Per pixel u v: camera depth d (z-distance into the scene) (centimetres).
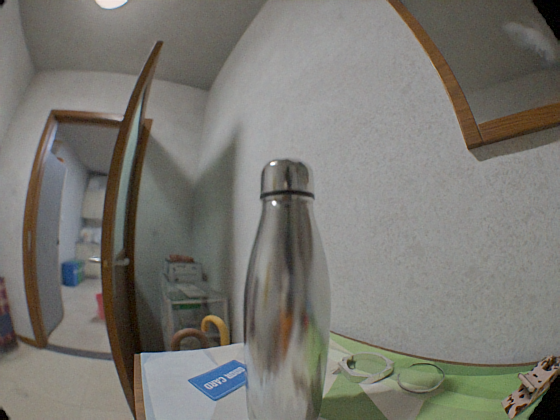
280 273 12.5
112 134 244.1
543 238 7.7
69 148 248.0
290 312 11.7
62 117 105.6
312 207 15.3
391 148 30.6
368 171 34.7
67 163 251.6
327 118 44.6
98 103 124.7
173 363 21.5
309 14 51.9
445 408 7.5
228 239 90.0
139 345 119.6
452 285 19.5
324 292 12.9
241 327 72.3
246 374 12.6
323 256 14.0
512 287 11.0
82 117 116.2
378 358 21.3
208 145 144.6
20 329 54.0
